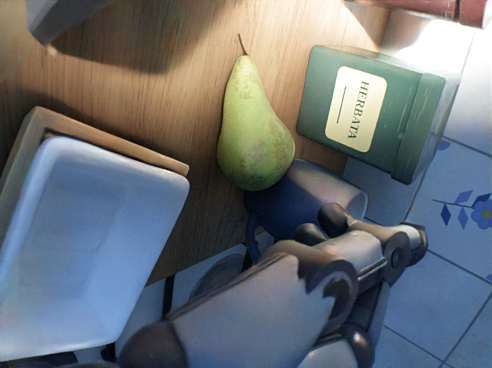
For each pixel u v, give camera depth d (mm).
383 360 513
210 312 77
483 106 365
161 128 219
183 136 237
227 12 217
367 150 297
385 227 115
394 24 413
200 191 275
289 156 243
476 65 360
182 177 183
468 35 359
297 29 281
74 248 174
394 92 266
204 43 215
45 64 147
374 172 474
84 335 177
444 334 441
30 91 147
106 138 150
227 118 234
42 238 156
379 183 472
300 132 341
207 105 241
